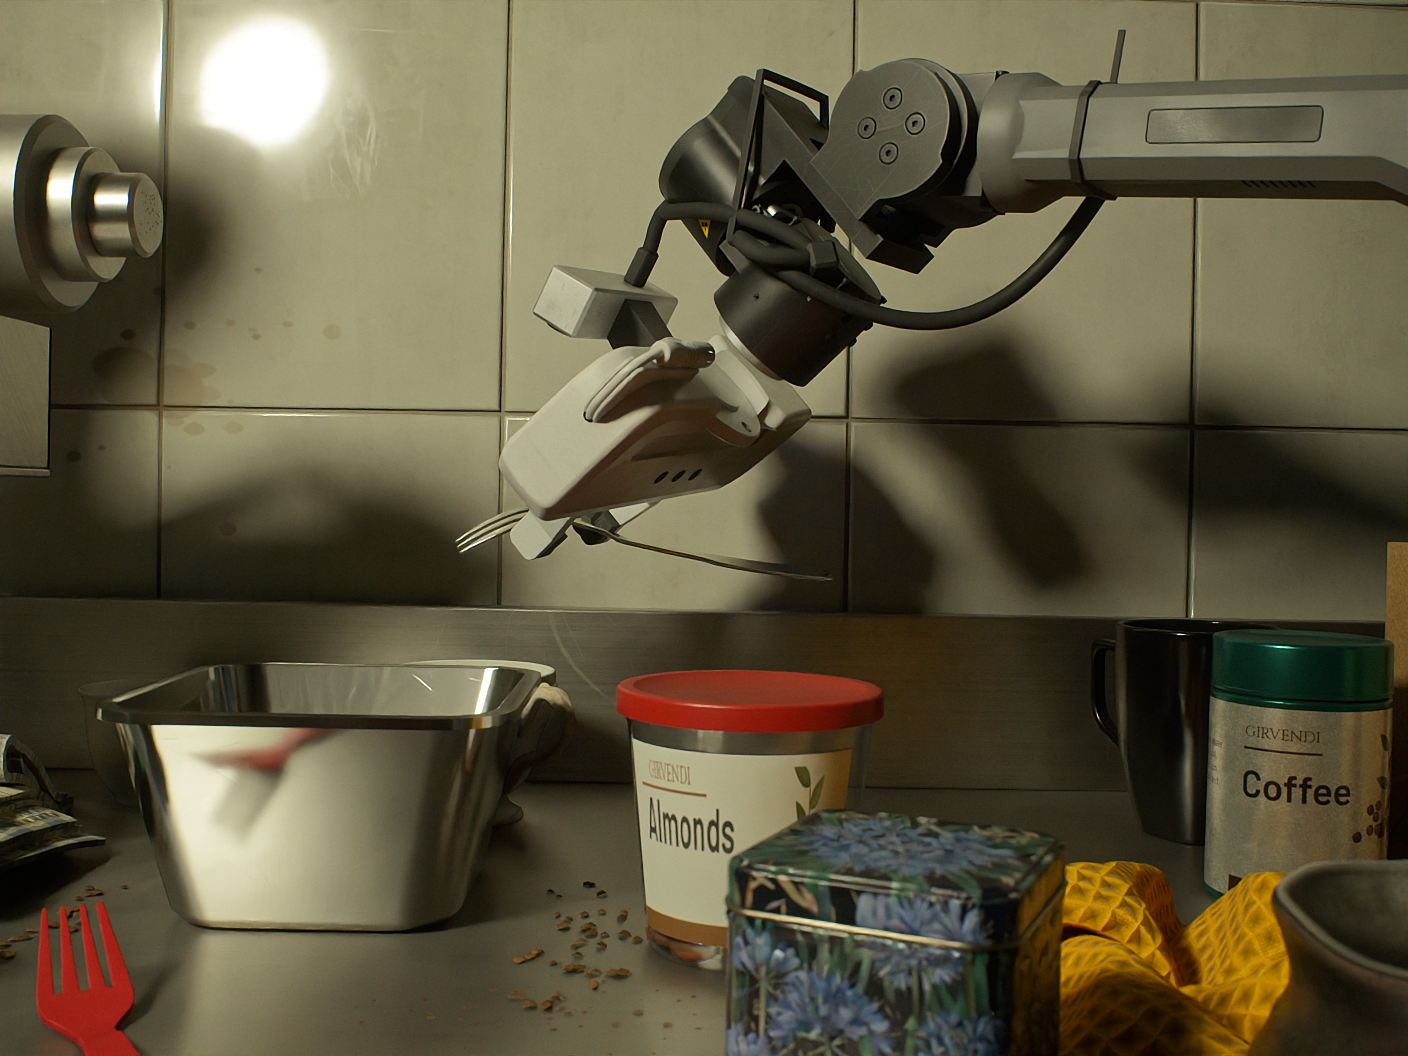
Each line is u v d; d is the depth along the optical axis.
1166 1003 0.352
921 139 0.539
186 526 0.805
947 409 0.803
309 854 0.496
